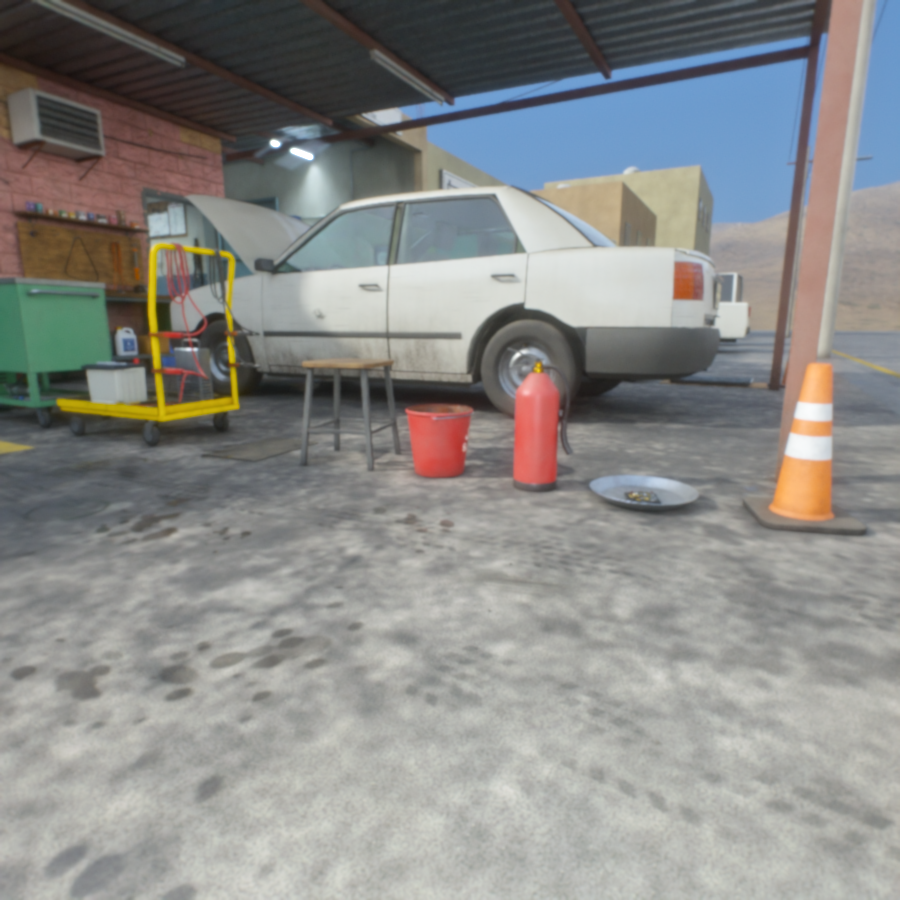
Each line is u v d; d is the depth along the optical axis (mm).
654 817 680
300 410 3896
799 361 2026
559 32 4704
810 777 740
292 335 4158
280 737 811
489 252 4568
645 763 764
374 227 12711
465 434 2186
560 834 658
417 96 6138
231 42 5028
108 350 3445
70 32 4878
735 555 1455
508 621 1129
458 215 4492
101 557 1434
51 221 5921
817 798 708
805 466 1657
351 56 5217
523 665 984
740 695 903
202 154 7376
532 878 605
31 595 1233
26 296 3036
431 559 1424
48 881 601
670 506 1754
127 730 823
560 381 3327
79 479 2152
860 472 2289
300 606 1187
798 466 1669
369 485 2089
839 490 2037
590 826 668
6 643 1048
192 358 2911
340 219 13087
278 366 4336
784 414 2077
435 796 711
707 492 2001
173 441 2863
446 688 920
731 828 665
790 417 2070
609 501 1837
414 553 1462
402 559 1425
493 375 3518
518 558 1432
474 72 5499
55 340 3181
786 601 1213
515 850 638
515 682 936
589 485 2091
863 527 1597
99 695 900
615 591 1256
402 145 11502
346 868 616
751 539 1564
